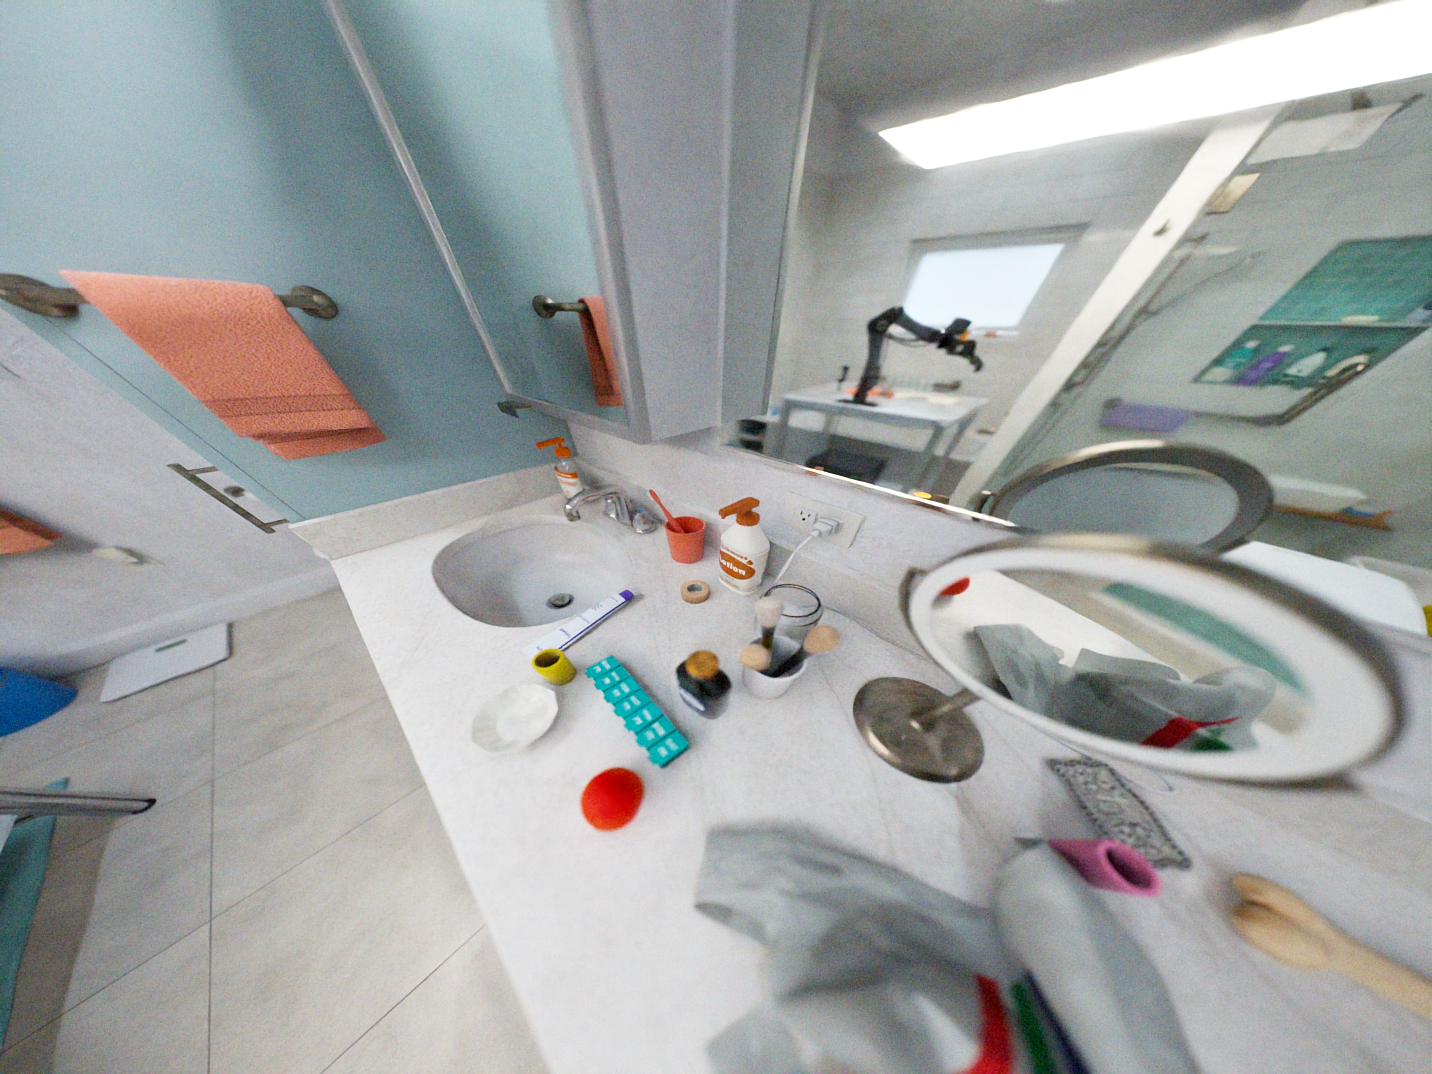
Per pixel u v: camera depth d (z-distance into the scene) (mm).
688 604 556
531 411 746
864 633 510
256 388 426
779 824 317
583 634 502
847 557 497
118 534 1169
